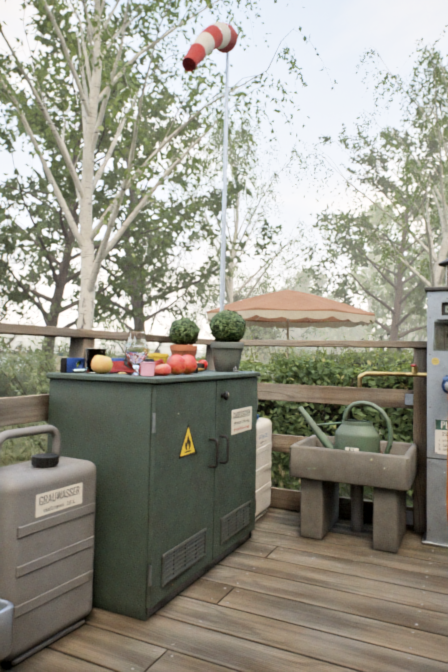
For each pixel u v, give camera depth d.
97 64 8.280
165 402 1.667
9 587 1.332
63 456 1.762
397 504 2.196
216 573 1.952
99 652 1.421
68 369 1.829
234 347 2.275
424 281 15.319
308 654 1.434
